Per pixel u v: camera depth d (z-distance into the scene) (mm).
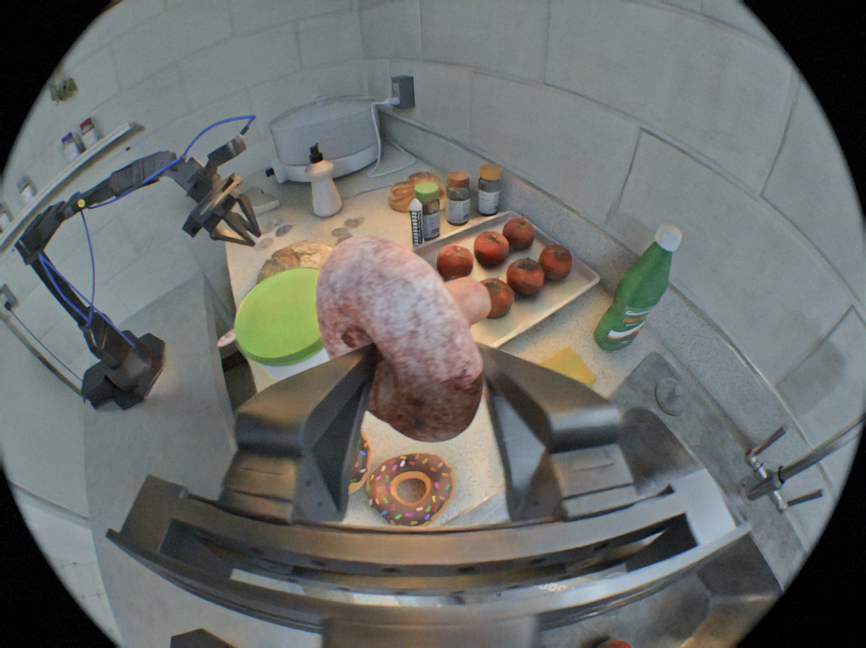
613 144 408
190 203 913
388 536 57
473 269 595
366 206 755
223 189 461
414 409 127
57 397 731
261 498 59
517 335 478
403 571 52
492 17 429
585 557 56
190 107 691
